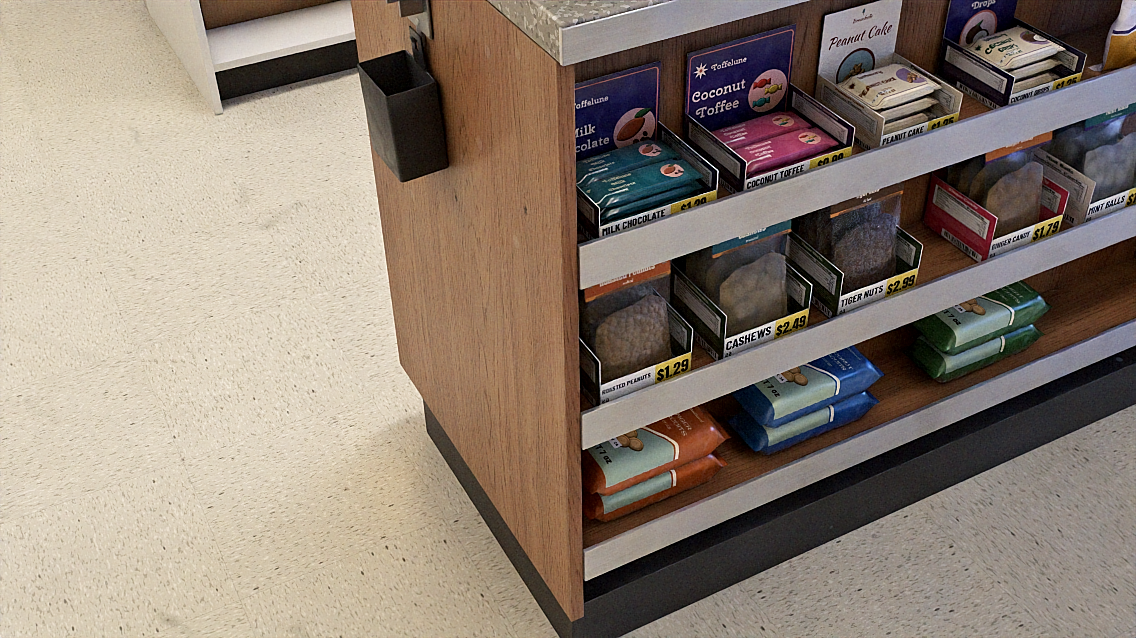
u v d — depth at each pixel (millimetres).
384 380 2071
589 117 1293
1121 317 1845
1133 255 1959
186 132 2718
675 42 1301
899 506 1821
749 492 1579
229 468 1919
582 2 1082
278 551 1788
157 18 3089
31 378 2092
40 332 2187
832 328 1473
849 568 1744
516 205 1277
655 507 1569
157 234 2416
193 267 2329
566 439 1363
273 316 2210
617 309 1387
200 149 2661
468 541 1795
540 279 1282
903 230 1514
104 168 2608
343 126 2727
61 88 2882
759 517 1686
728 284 1413
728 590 1718
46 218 2465
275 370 2096
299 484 1890
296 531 1816
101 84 2894
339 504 1856
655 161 1297
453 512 1839
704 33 1313
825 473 1638
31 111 2800
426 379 1829
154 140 2693
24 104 2826
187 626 1689
